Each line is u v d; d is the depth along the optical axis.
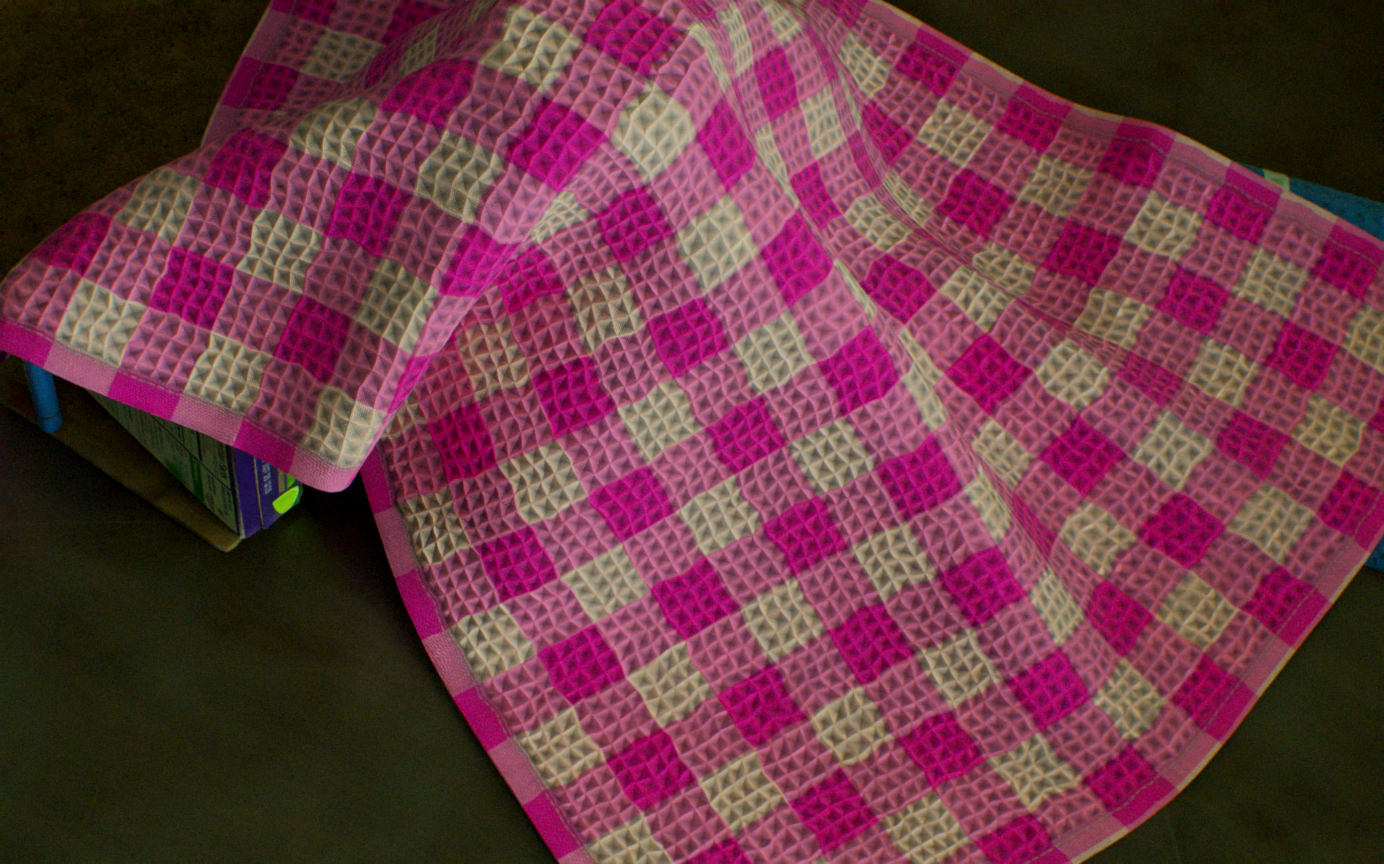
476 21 0.967
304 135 0.939
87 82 1.100
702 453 0.989
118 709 1.010
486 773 1.006
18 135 1.090
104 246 0.959
